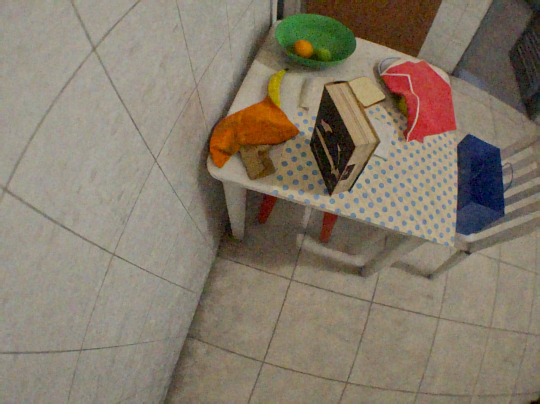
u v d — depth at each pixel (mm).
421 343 1249
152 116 523
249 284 1381
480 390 1109
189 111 672
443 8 1425
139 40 395
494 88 1866
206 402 1177
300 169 791
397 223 736
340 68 926
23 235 287
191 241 991
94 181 413
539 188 691
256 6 843
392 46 1774
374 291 1356
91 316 482
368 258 1414
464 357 1197
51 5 212
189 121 692
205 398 1185
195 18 528
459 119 1726
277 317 1325
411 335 1268
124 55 377
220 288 1375
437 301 1321
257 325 1313
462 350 1213
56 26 235
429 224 733
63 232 367
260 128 821
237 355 1263
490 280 1339
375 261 1167
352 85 884
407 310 1314
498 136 1689
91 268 458
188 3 478
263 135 811
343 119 560
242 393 1196
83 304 450
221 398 1186
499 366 1146
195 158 808
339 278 1384
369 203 756
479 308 1288
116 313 582
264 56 944
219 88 807
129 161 496
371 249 1430
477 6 1262
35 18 201
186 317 1200
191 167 800
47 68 251
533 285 1300
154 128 545
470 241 984
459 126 1704
